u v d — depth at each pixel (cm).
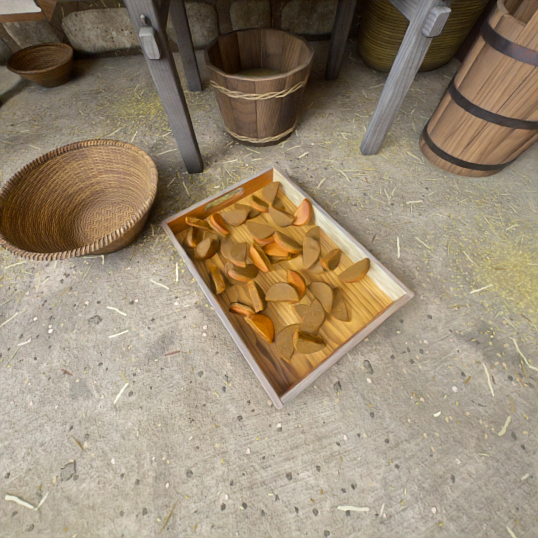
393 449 38.5
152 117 81.7
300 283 47.2
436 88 87.3
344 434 39.5
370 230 58.5
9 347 47.0
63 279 53.7
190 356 45.6
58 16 90.6
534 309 48.7
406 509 35.2
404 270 53.3
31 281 53.6
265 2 93.5
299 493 36.2
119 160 59.0
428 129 68.0
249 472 37.5
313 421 40.4
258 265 50.7
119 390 43.1
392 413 40.8
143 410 41.6
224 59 68.9
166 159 71.8
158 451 38.9
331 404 41.6
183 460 38.3
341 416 40.7
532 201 61.9
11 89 92.1
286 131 71.9
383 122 61.8
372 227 58.9
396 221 59.6
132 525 34.9
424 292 50.8
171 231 52.0
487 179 65.8
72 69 98.0
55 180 56.9
